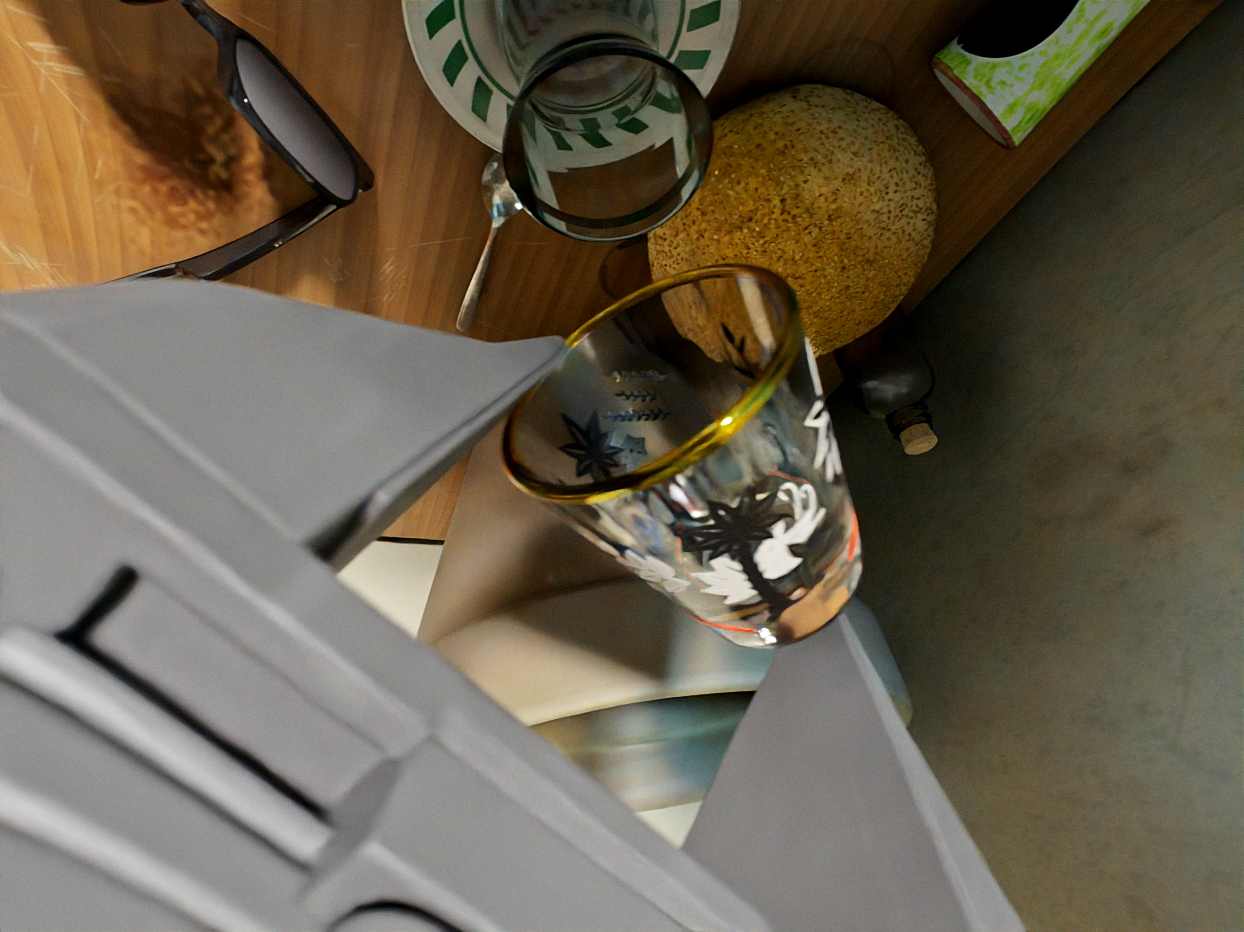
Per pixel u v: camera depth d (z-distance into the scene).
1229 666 0.276
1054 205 0.360
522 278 0.354
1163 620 0.296
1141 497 0.309
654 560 0.103
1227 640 0.277
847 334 0.323
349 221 0.314
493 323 0.376
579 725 0.459
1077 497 0.334
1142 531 0.307
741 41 0.274
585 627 0.261
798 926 0.087
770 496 0.096
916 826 0.085
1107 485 0.322
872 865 0.086
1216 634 0.280
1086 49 0.257
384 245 0.327
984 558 0.376
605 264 0.354
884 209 0.279
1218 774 0.277
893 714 0.104
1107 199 0.336
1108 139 0.340
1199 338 0.296
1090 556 0.326
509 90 0.268
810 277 0.287
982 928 0.073
